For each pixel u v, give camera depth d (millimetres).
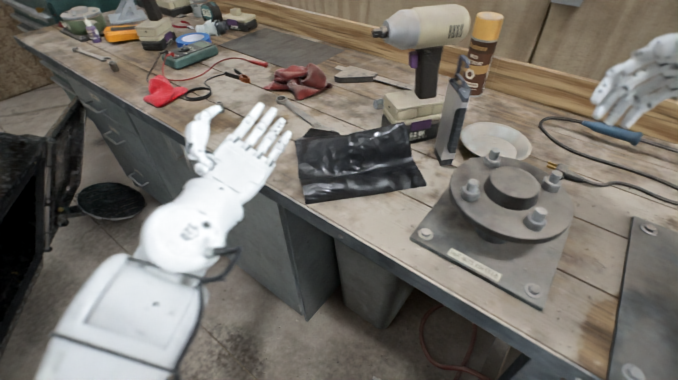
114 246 1674
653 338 439
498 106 895
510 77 913
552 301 485
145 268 321
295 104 902
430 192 653
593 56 795
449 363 1268
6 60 2691
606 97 382
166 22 1192
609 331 453
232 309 1431
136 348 270
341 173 687
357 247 588
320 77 919
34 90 2906
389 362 1273
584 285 504
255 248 1199
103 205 1728
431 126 748
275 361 1277
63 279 1538
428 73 676
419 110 709
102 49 1202
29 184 1318
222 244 348
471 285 505
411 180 664
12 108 2682
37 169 1270
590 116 846
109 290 279
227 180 424
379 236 575
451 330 1361
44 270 1574
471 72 888
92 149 2269
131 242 1692
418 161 722
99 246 1675
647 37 717
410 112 705
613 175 688
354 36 1149
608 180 677
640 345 433
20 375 1240
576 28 785
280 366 1264
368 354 1295
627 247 553
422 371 1249
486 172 542
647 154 741
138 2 1569
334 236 617
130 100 925
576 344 441
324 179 637
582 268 526
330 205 628
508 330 461
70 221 1797
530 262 522
